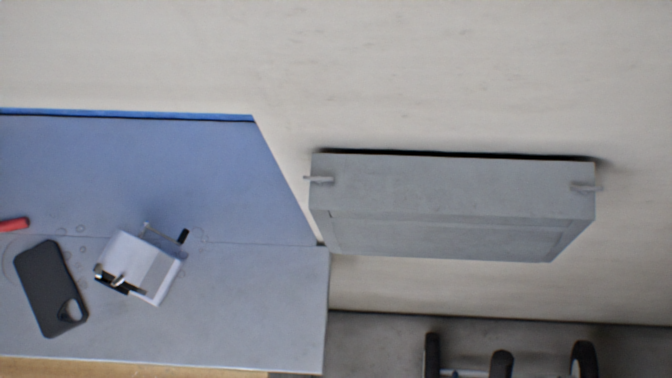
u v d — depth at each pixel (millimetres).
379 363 2252
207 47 606
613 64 594
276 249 1322
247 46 600
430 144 800
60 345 1311
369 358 2257
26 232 1361
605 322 2229
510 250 938
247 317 1299
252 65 634
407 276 1632
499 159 803
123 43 607
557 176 795
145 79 676
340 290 1898
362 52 599
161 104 732
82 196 1369
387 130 766
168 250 1335
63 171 1382
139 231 1238
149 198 1359
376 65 620
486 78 632
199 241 1336
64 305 1326
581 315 2104
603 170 851
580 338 2228
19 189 1380
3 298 1337
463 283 1681
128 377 1515
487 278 1598
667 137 740
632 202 971
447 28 553
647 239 1166
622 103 667
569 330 2235
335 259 1485
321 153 818
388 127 758
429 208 797
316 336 1284
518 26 544
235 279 1316
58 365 1530
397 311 2260
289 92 685
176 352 1295
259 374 1498
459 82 643
